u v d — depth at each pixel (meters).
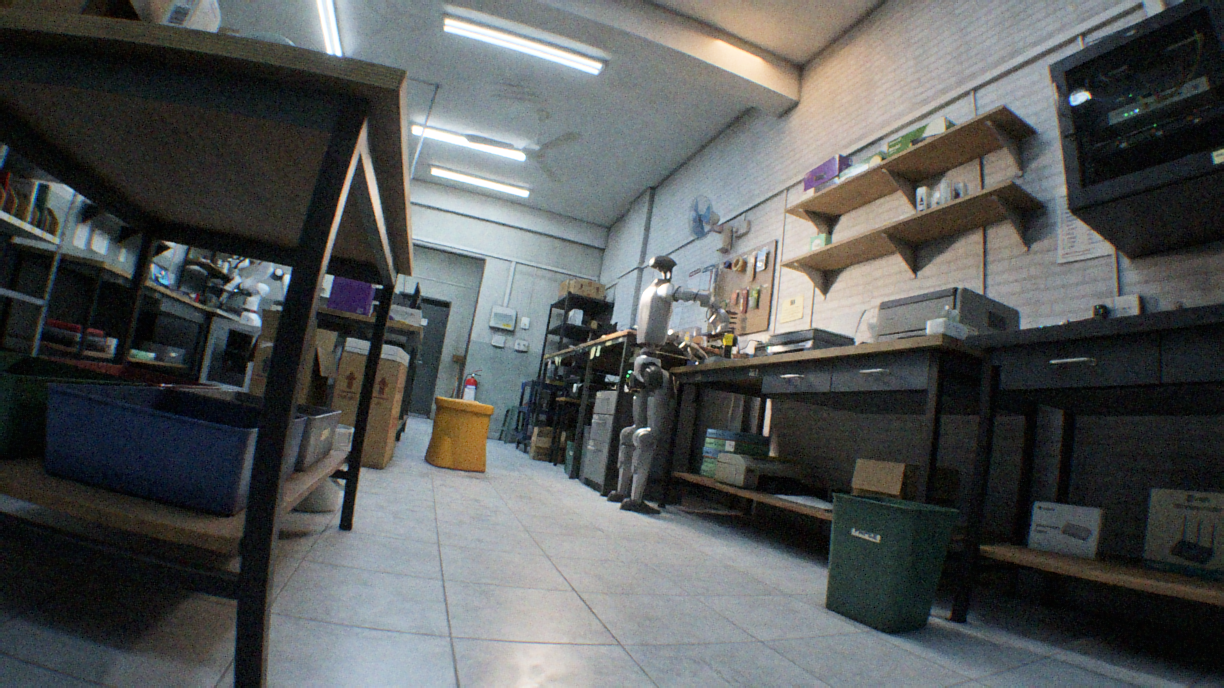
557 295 7.025
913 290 2.262
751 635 1.030
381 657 0.685
